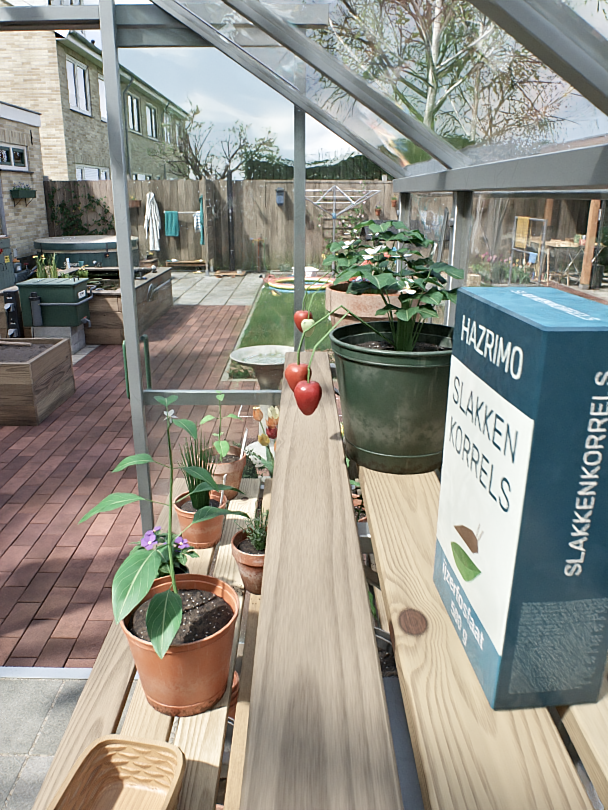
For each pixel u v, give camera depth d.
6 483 3.456
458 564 0.365
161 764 0.777
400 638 0.371
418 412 0.560
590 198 0.626
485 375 0.317
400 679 0.355
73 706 1.936
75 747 0.848
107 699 0.933
